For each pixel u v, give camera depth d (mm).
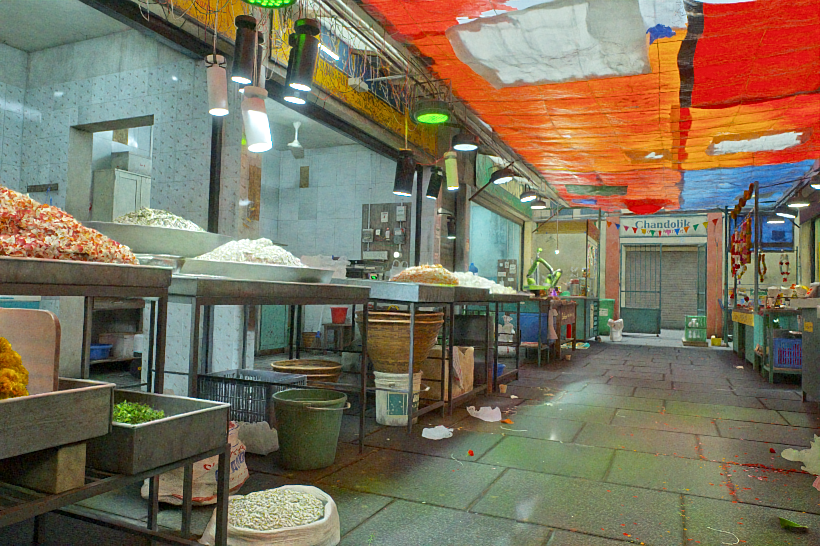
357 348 4601
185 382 4094
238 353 3986
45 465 1117
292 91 2576
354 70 5337
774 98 5151
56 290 1457
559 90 5168
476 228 12732
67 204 4739
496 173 7155
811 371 4534
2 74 4841
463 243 8343
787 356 5932
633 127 6073
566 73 4698
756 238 7170
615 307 13905
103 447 1253
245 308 3835
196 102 4189
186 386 4088
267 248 2598
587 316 10242
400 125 6248
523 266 12232
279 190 8248
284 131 7265
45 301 4756
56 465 1104
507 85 5095
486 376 4630
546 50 3964
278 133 7365
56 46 4869
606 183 9505
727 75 4611
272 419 3226
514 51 4043
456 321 5243
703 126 5850
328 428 2617
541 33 3759
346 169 7810
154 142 4341
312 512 1704
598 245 11611
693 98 5141
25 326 1226
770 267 12642
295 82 2475
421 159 6968
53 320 1190
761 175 8269
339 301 2662
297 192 8119
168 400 1559
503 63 4507
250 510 1666
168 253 2687
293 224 8118
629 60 4308
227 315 3971
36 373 1203
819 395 4280
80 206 4843
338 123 5536
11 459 1159
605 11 3464
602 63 4442
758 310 7311
